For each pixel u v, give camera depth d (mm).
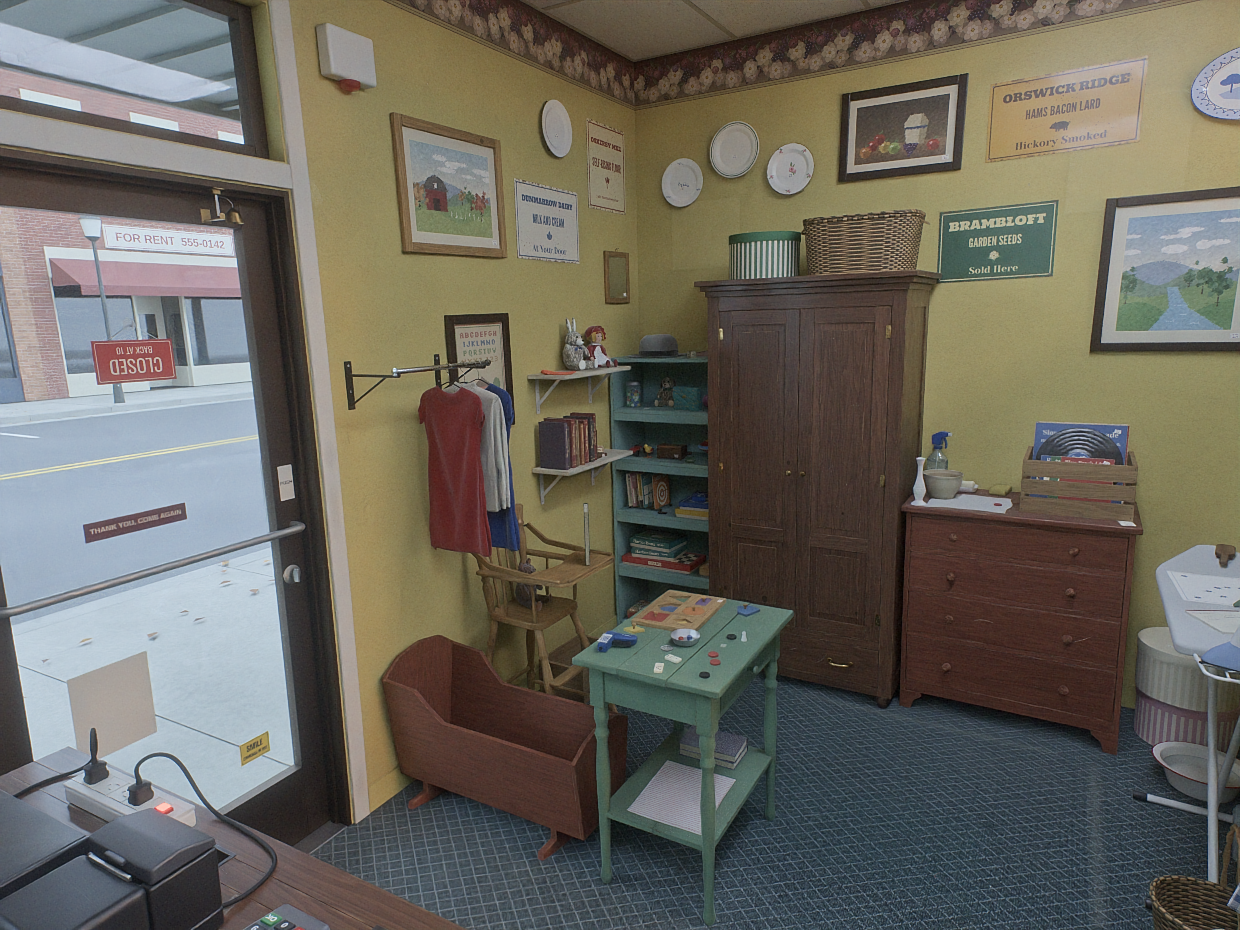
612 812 2370
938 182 3407
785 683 3656
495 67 3104
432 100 2824
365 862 2550
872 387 3174
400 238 2735
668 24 3529
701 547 4276
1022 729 3232
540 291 3459
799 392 3327
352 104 2526
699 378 4104
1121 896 2344
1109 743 3050
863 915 2276
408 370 2485
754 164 3790
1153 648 3047
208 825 1241
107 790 1284
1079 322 3240
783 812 2732
